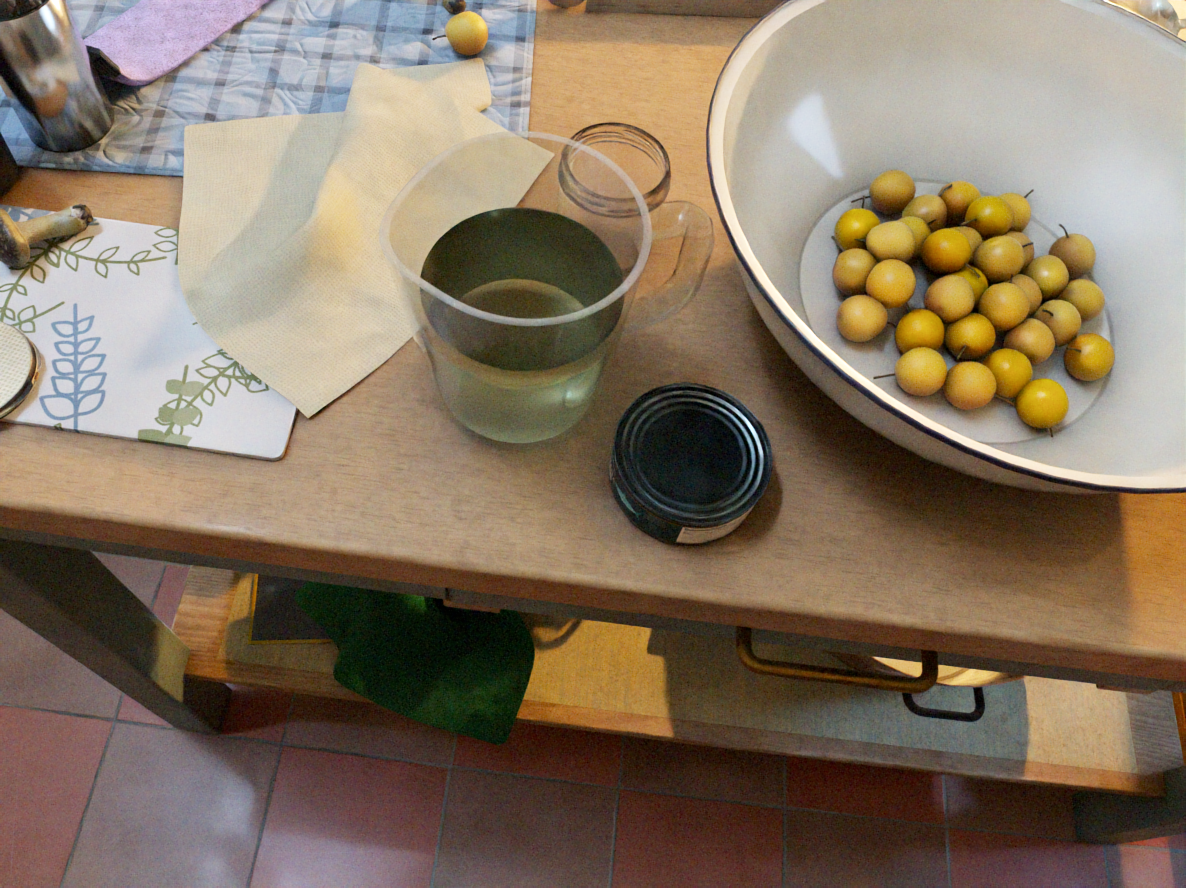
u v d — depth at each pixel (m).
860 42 0.599
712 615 0.511
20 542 0.668
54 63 0.540
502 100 0.648
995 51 0.614
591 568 0.493
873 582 0.503
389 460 0.512
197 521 0.486
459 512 0.501
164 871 1.112
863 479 0.532
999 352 0.549
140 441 0.504
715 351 0.565
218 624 1.060
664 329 0.569
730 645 1.100
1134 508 0.539
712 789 1.213
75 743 1.171
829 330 0.575
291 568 0.610
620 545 0.500
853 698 1.082
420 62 0.659
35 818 1.126
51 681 1.204
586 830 1.177
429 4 0.690
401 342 0.547
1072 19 0.589
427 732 1.217
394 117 0.606
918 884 1.178
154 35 0.640
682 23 0.706
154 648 0.940
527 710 1.045
